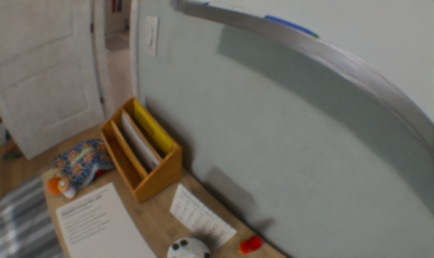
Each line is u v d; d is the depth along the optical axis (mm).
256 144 304
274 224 360
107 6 4124
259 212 381
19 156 918
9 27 344
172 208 397
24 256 392
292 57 196
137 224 358
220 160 401
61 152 1192
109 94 1524
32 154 985
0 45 344
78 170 379
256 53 230
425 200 97
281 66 213
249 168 343
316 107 202
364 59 124
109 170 448
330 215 240
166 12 317
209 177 473
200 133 412
